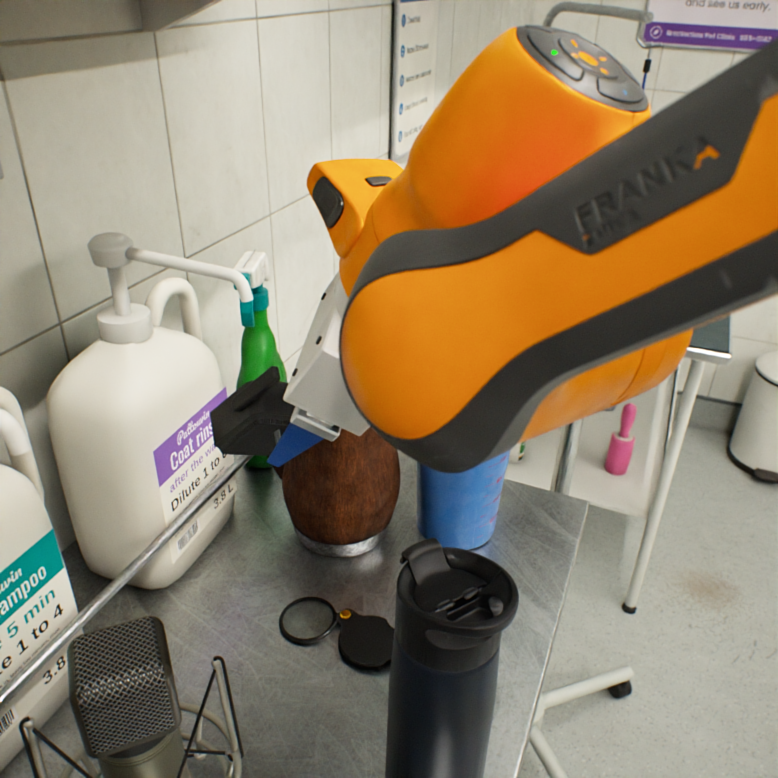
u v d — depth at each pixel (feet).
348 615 2.332
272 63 3.161
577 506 2.883
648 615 6.156
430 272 0.850
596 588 6.393
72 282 2.364
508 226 0.781
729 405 8.508
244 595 2.421
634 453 6.421
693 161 0.644
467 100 1.078
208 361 2.374
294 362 3.980
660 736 5.198
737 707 5.427
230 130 2.981
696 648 5.880
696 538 7.008
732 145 0.622
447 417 0.868
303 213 3.709
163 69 2.543
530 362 0.789
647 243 0.680
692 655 5.819
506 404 0.833
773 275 0.627
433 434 0.890
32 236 2.179
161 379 2.175
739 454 7.983
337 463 2.353
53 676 1.971
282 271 3.634
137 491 2.190
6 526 1.714
